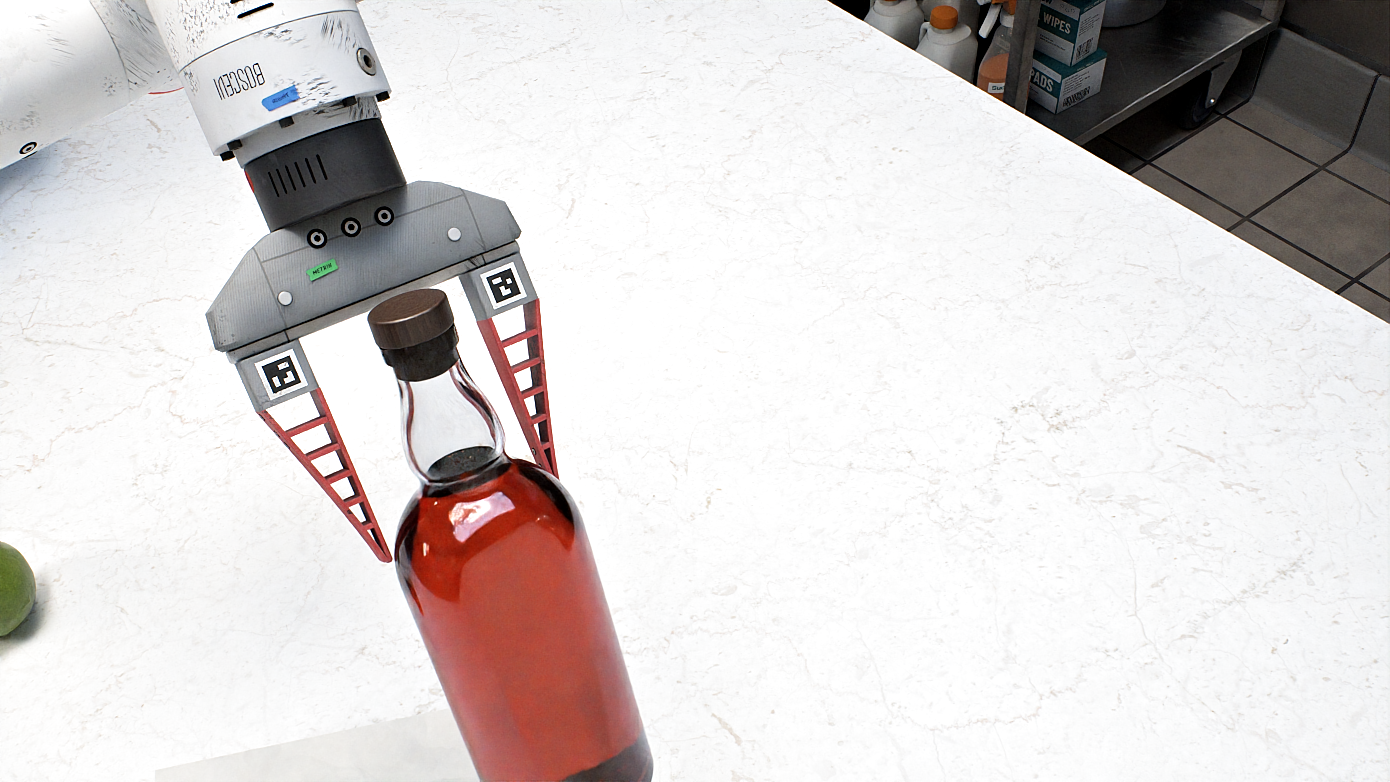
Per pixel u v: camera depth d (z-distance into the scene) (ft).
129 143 4.322
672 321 3.692
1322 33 8.100
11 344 3.734
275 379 1.940
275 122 1.878
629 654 3.001
